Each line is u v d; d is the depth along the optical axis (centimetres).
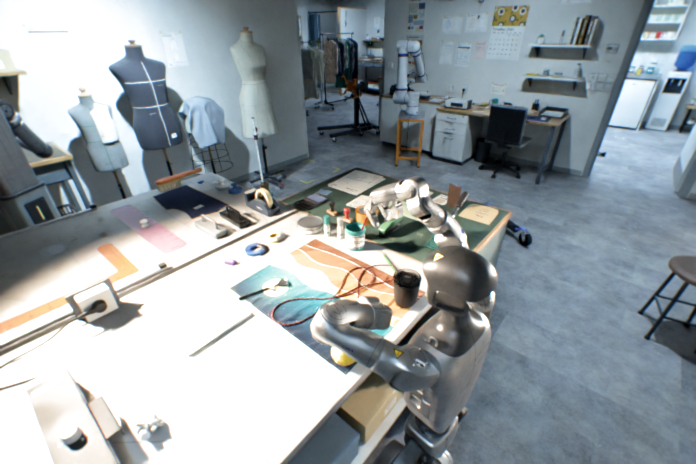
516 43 430.1
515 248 301.2
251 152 436.5
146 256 135.7
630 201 378.6
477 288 61.9
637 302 241.6
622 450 158.0
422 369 65.8
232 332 101.5
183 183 199.1
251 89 358.4
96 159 282.3
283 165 483.3
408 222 161.3
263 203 161.4
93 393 84.9
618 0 356.5
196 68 352.7
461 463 153.9
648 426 167.2
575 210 361.5
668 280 212.0
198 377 88.2
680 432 164.7
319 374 89.0
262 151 406.8
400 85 444.5
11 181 182.9
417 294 106.9
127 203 177.0
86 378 88.6
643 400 178.8
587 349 207.1
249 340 98.7
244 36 340.6
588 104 407.7
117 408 81.5
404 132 526.8
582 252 295.0
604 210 360.9
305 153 509.0
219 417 79.1
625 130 629.6
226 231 148.5
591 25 361.3
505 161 492.9
